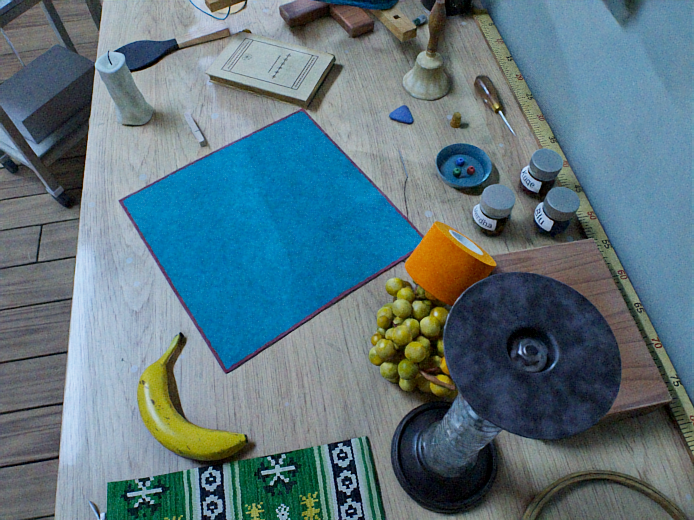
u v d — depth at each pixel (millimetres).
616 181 702
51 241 1705
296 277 714
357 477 581
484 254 641
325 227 754
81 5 2371
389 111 878
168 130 860
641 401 570
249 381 642
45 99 1591
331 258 729
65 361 1493
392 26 854
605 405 291
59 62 1680
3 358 1498
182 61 949
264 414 622
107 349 665
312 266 723
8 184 1831
